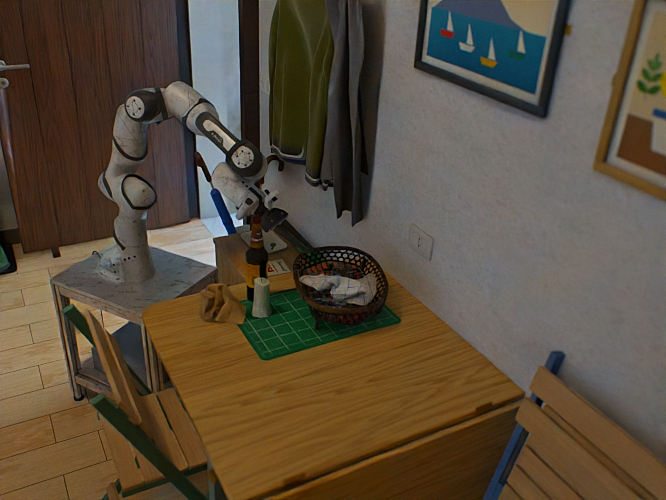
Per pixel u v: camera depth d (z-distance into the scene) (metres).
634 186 1.264
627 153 1.276
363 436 1.521
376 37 1.985
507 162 1.588
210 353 1.766
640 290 1.320
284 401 1.612
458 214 1.797
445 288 1.919
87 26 3.283
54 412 2.575
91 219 3.735
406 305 2.020
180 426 1.920
